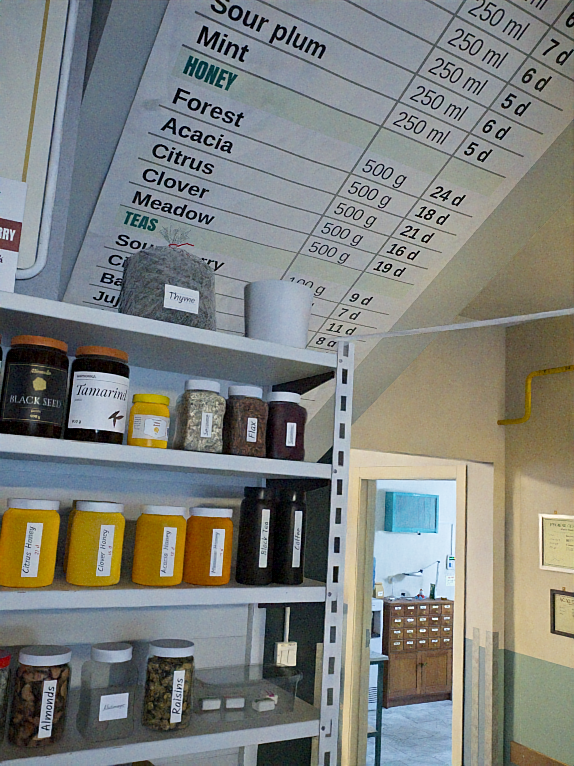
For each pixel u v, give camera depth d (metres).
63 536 1.213
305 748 2.582
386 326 2.077
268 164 1.508
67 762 0.907
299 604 1.232
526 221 1.849
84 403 1.007
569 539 2.933
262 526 1.119
